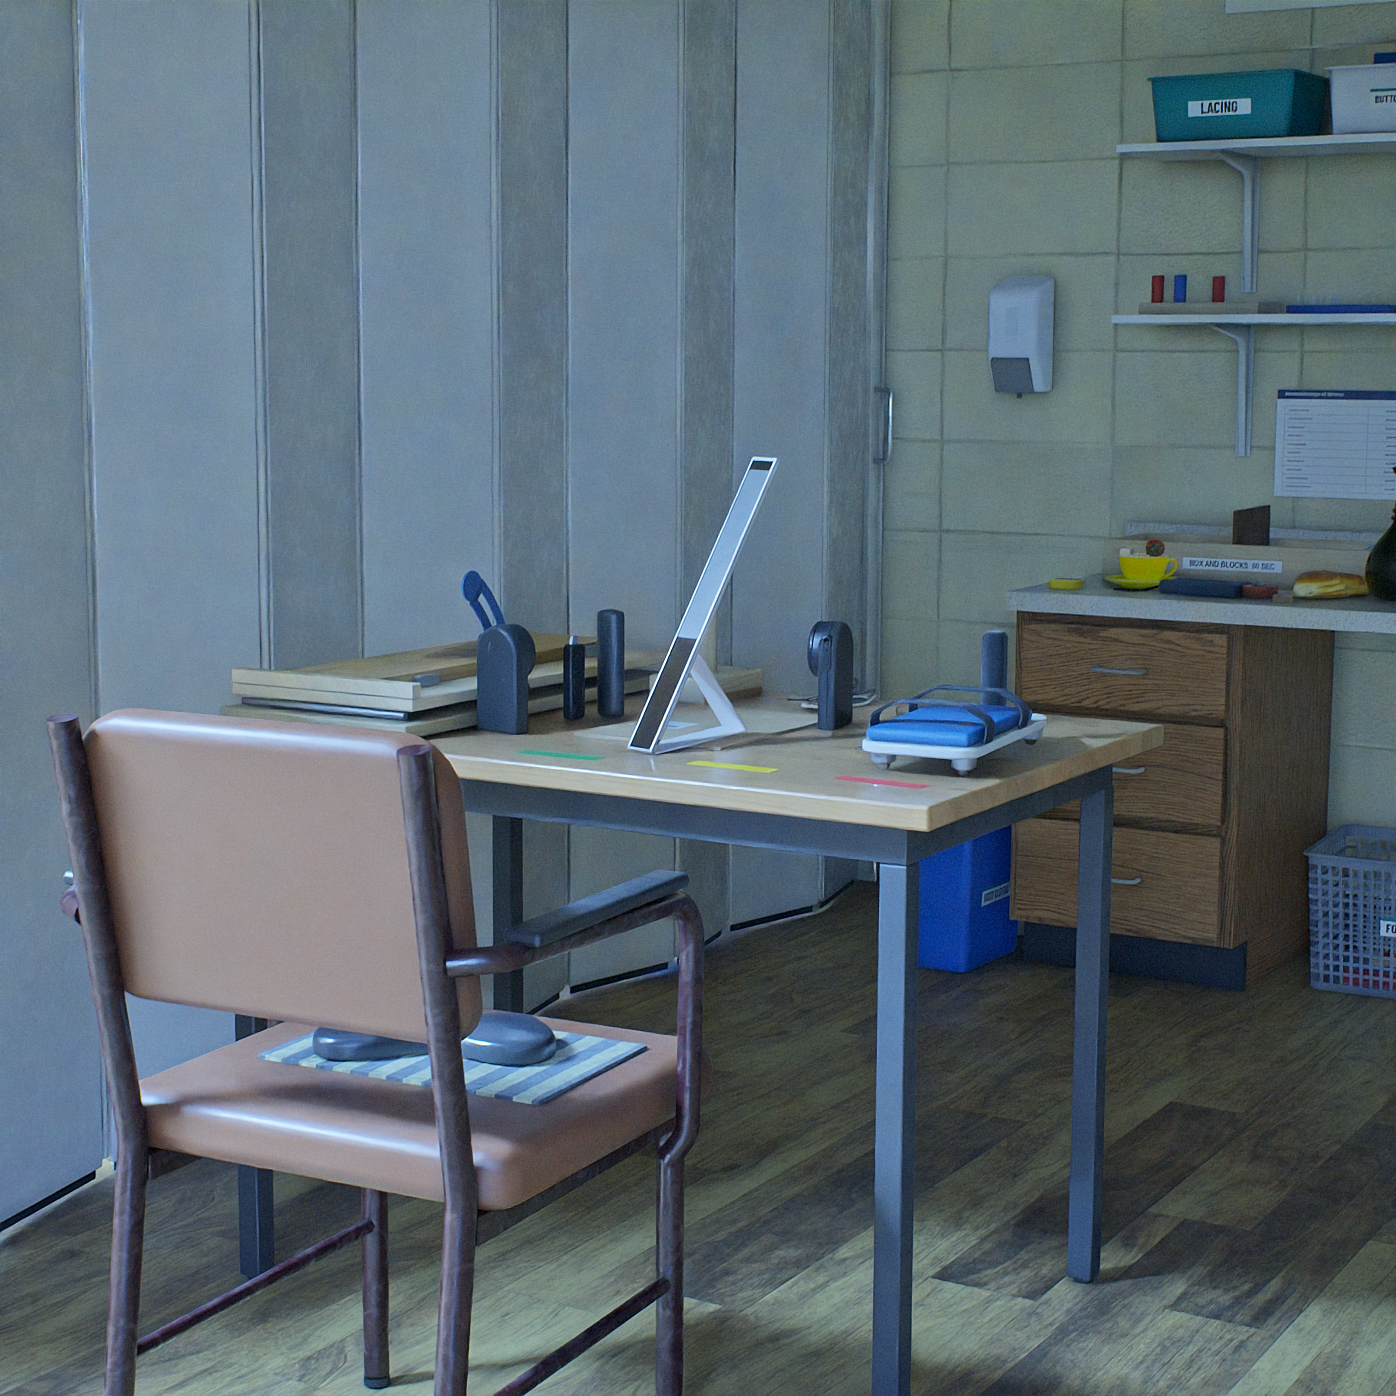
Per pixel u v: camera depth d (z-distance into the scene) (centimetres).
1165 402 517.6
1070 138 522.1
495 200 411.9
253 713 306.3
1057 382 529.8
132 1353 243.9
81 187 339.4
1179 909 463.8
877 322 547.2
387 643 403.6
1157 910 466.1
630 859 469.4
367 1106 240.1
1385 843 503.6
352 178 389.3
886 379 551.1
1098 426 526.0
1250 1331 304.1
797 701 332.3
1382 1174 363.5
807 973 481.1
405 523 404.0
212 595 361.8
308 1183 356.7
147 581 353.2
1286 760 482.0
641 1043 262.8
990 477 540.5
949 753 269.4
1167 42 508.8
